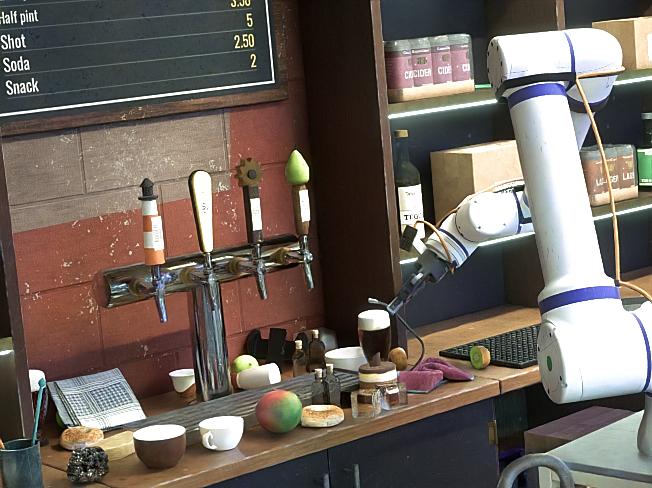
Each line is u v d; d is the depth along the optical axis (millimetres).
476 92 4019
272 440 3295
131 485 3061
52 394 3522
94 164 3644
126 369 3732
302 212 3602
